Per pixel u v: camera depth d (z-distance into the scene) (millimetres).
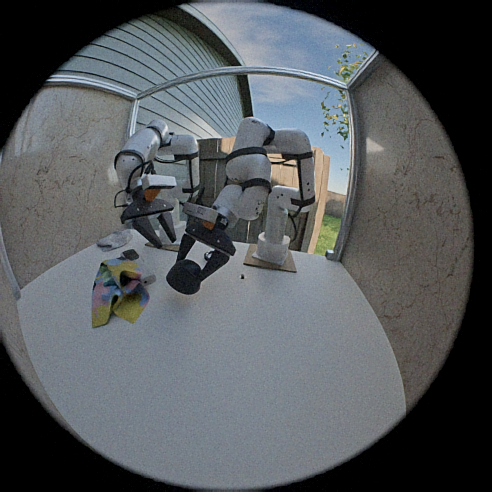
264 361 220
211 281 448
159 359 205
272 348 247
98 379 119
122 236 668
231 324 305
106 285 338
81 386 84
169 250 613
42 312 161
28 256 212
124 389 127
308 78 322
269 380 183
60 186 341
